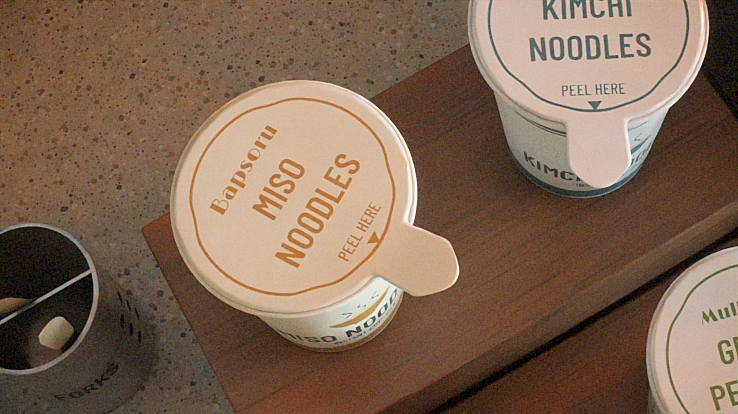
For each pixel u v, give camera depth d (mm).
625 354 622
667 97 485
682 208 581
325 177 489
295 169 492
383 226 480
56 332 567
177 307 718
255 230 485
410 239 476
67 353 605
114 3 787
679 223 579
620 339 625
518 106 491
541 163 554
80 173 751
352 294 473
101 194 745
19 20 791
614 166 475
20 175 755
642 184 587
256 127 499
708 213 579
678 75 488
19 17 791
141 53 773
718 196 581
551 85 492
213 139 499
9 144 763
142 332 690
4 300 563
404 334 576
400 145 490
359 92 749
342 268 476
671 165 588
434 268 469
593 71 492
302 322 506
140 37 777
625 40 495
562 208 587
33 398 709
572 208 587
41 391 644
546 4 504
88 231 738
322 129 496
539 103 490
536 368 625
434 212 593
